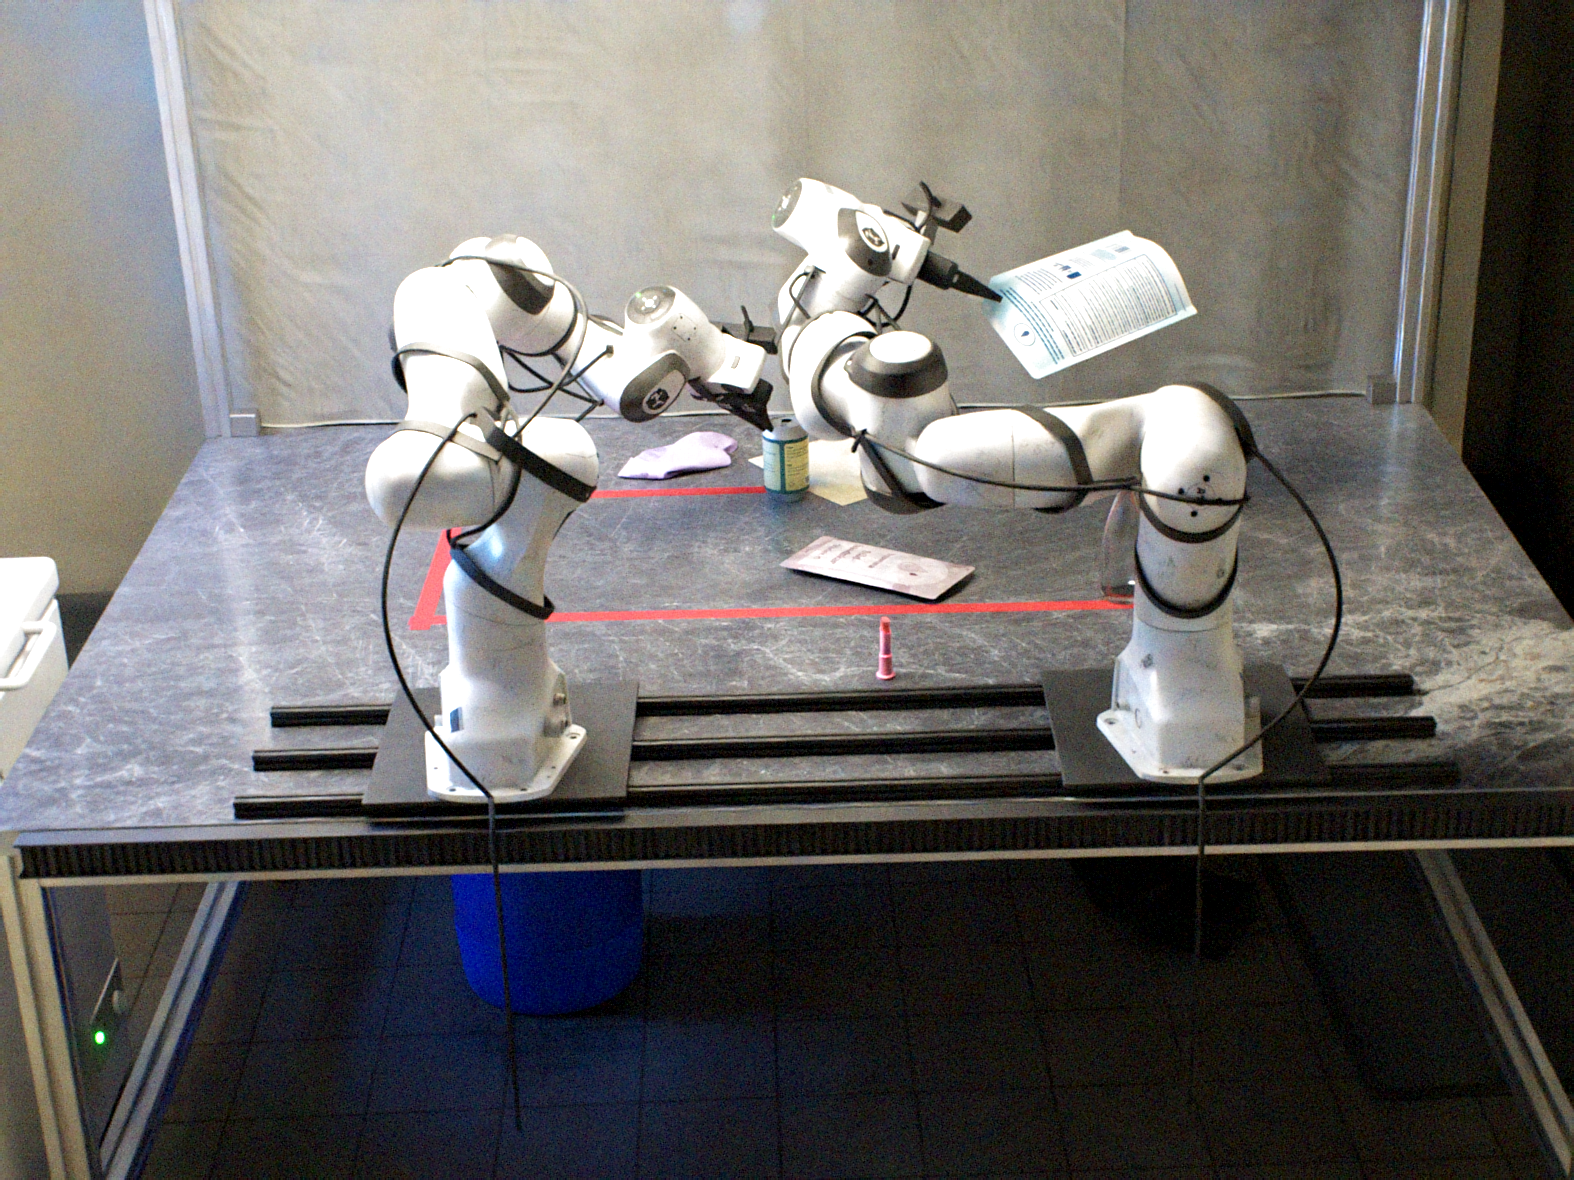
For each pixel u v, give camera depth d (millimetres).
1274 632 3224
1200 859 2792
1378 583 3354
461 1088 3750
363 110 3818
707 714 3058
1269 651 3174
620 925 3900
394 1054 3836
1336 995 3904
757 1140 3614
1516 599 3295
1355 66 3807
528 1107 3702
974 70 3798
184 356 4709
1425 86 3762
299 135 3833
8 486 4809
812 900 4209
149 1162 3612
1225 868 4269
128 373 4720
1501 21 3919
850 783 2845
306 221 3890
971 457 2772
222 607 3388
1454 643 3180
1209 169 3868
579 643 3253
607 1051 3826
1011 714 3035
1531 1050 3381
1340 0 3762
